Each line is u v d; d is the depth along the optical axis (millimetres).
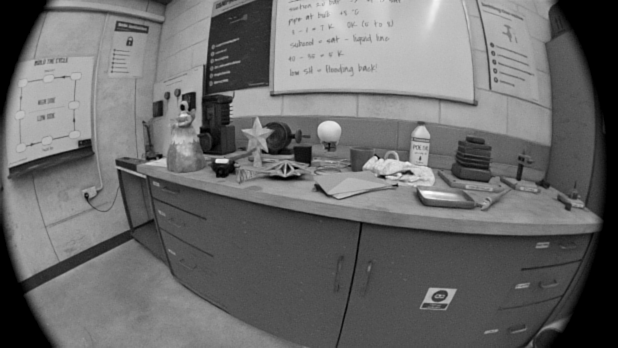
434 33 783
